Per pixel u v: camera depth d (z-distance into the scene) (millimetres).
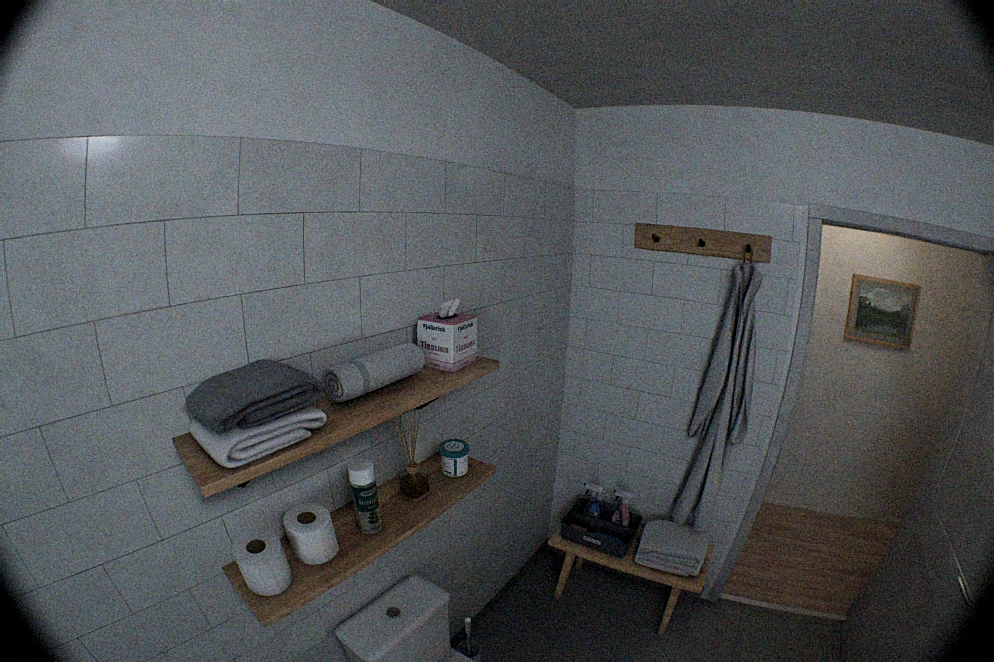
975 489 645
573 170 1814
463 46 1074
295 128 714
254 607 561
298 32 649
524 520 1919
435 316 1053
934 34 400
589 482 2042
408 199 1009
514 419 1652
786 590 1624
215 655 584
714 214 1502
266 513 750
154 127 471
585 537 1739
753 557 1968
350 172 846
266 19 580
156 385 540
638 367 1805
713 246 1512
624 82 1330
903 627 714
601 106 1680
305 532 702
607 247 1798
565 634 1614
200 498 613
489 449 1522
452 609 1469
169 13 416
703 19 755
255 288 702
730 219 1467
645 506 1874
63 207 360
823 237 2074
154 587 494
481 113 1205
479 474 1138
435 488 1059
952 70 473
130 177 452
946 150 837
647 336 1759
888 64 614
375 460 1032
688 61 1036
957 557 604
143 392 518
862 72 721
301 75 690
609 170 1733
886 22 460
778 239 1364
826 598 1458
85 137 364
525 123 1423
